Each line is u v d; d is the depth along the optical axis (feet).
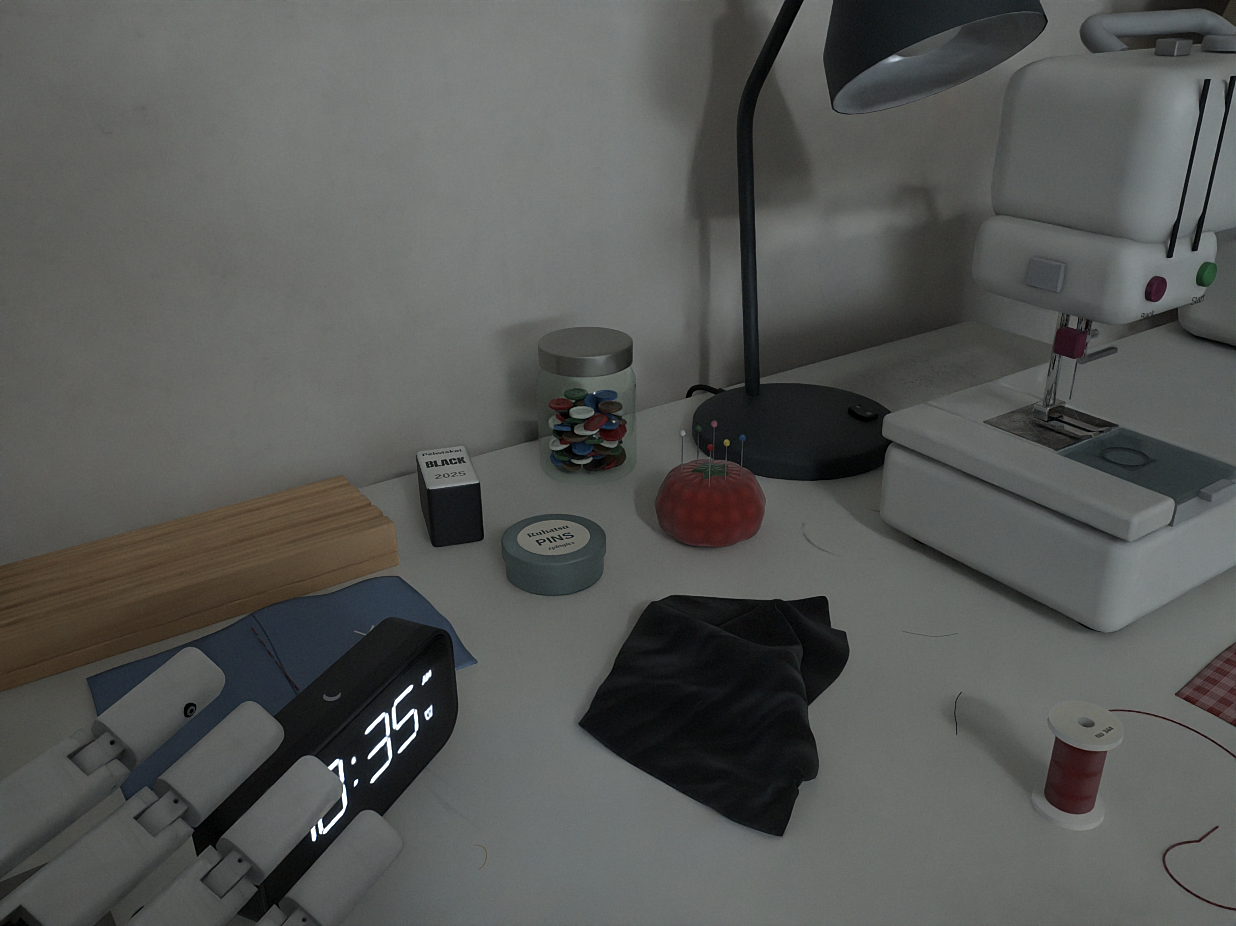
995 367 3.218
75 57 1.977
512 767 1.642
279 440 2.470
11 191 1.994
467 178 2.507
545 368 2.443
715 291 3.068
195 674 0.860
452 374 2.670
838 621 1.994
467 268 2.590
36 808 0.734
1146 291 1.770
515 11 2.430
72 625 1.855
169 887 0.756
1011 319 3.934
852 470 2.536
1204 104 1.675
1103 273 1.767
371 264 2.447
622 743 1.675
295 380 2.441
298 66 2.206
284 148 2.247
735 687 1.736
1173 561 1.895
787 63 2.926
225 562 2.020
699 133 2.841
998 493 1.990
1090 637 1.939
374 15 2.256
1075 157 1.790
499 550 2.249
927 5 1.927
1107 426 2.097
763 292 3.176
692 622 1.869
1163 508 1.803
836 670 1.845
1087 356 1.873
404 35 2.307
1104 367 2.401
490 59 2.437
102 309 2.156
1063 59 1.829
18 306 2.068
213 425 2.369
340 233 2.380
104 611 1.879
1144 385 2.298
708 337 3.114
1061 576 1.910
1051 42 3.518
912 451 2.149
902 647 1.917
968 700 1.778
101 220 2.098
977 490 2.023
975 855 1.471
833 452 2.533
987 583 2.110
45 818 0.733
